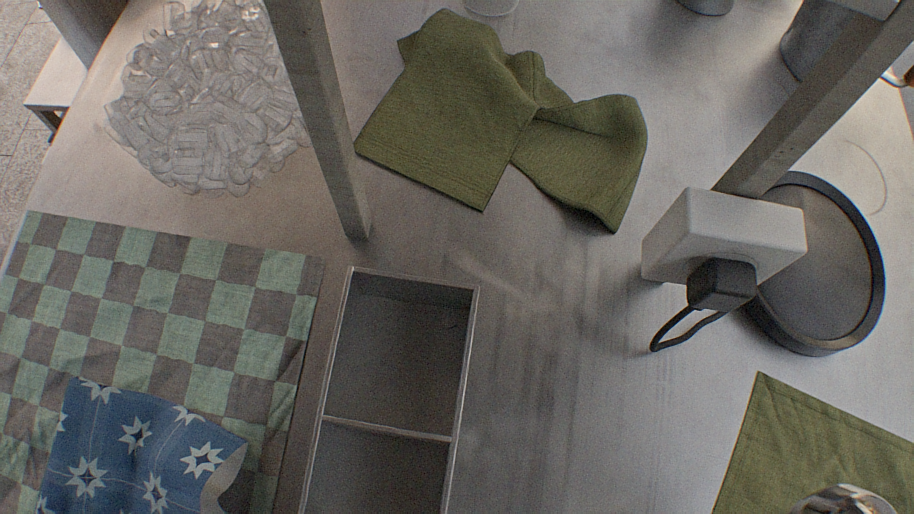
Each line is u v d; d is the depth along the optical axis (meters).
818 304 0.436
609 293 0.458
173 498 0.353
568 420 0.418
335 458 0.402
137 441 0.397
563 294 0.457
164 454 0.373
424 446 0.407
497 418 0.419
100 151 0.503
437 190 0.490
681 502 0.393
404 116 0.514
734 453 0.406
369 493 0.393
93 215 0.476
